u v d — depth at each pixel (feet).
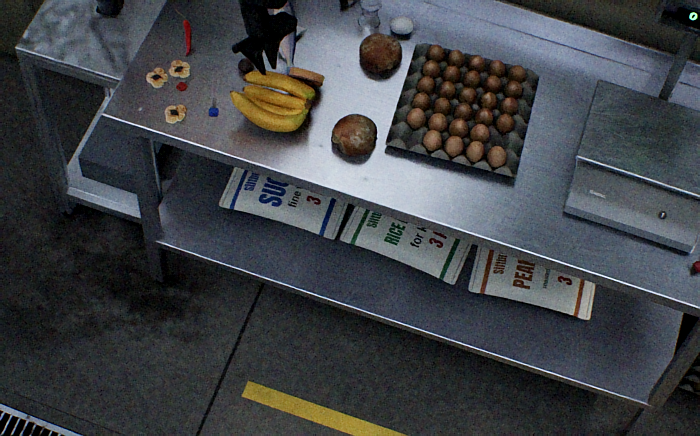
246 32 8.784
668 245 8.763
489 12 9.688
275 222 11.014
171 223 10.948
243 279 11.667
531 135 9.239
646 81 9.574
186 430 10.862
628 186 8.734
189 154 11.332
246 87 9.066
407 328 10.602
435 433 10.983
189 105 9.202
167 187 11.560
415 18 9.757
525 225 8.832
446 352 11.398
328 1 9.796
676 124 8.947
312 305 11.569
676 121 8.961
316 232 10.848
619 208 8.738
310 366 11.250
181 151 11.774
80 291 11.501
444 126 9.037
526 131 9.178
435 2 9.805
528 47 9.674
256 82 9.068
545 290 10.572
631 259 8.737
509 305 10.720
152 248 10.993
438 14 9.792
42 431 10.770
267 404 11.033
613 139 8.841
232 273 11.693
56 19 9.855
